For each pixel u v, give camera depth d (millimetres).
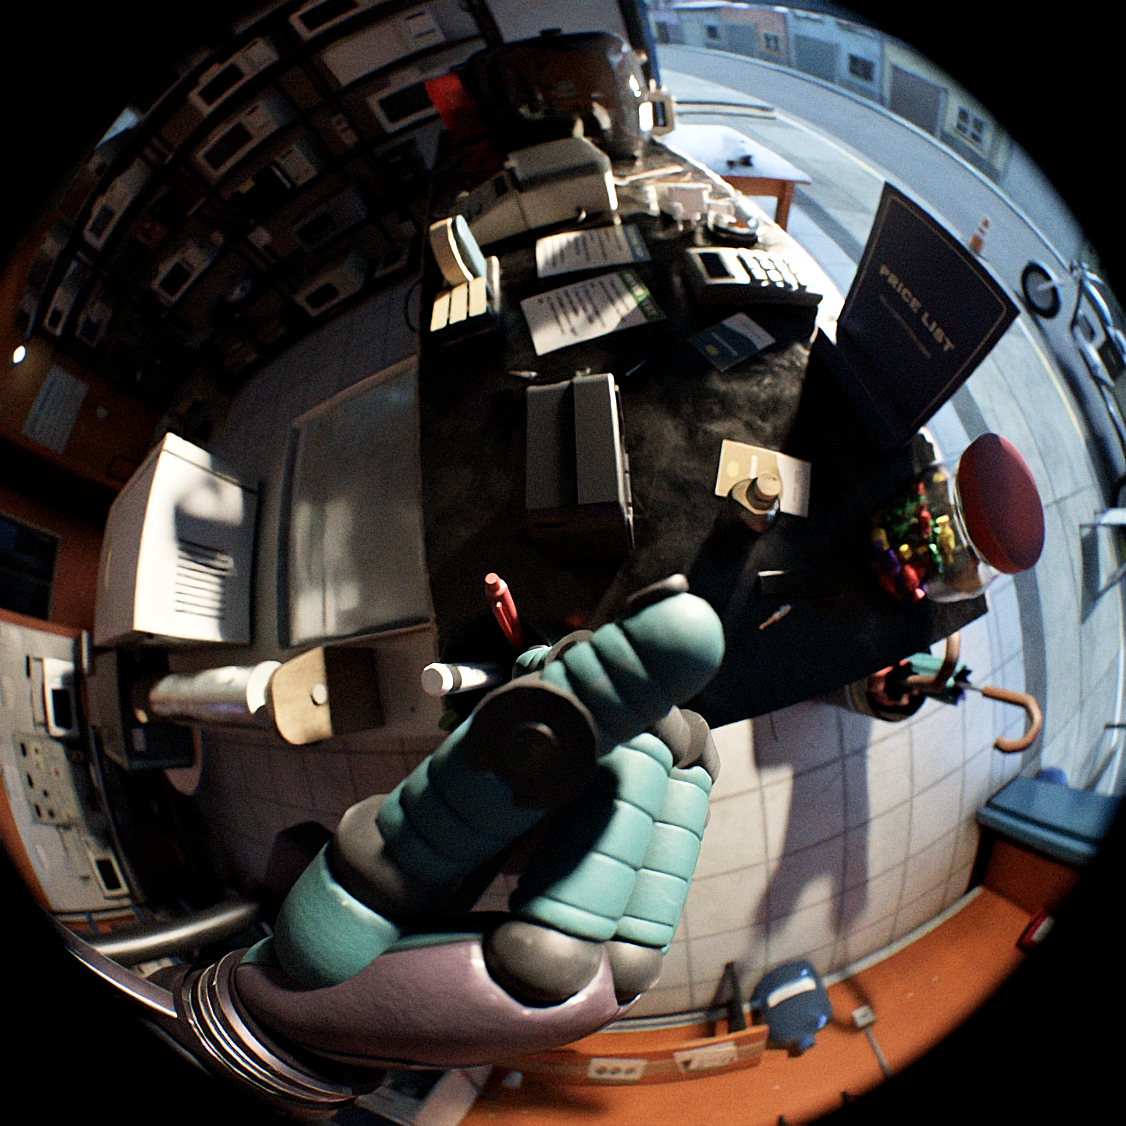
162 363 1793
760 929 832
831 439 292
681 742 63
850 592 261
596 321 380
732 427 318
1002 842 453
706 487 312
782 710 1062
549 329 392
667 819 60
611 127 390
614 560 317
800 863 885
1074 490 674
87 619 1816
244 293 1724
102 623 403
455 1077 347
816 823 917
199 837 1514
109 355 1277
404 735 474
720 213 313
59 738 768
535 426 249
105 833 718
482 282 387
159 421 2095
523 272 432
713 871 967
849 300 245
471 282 392
